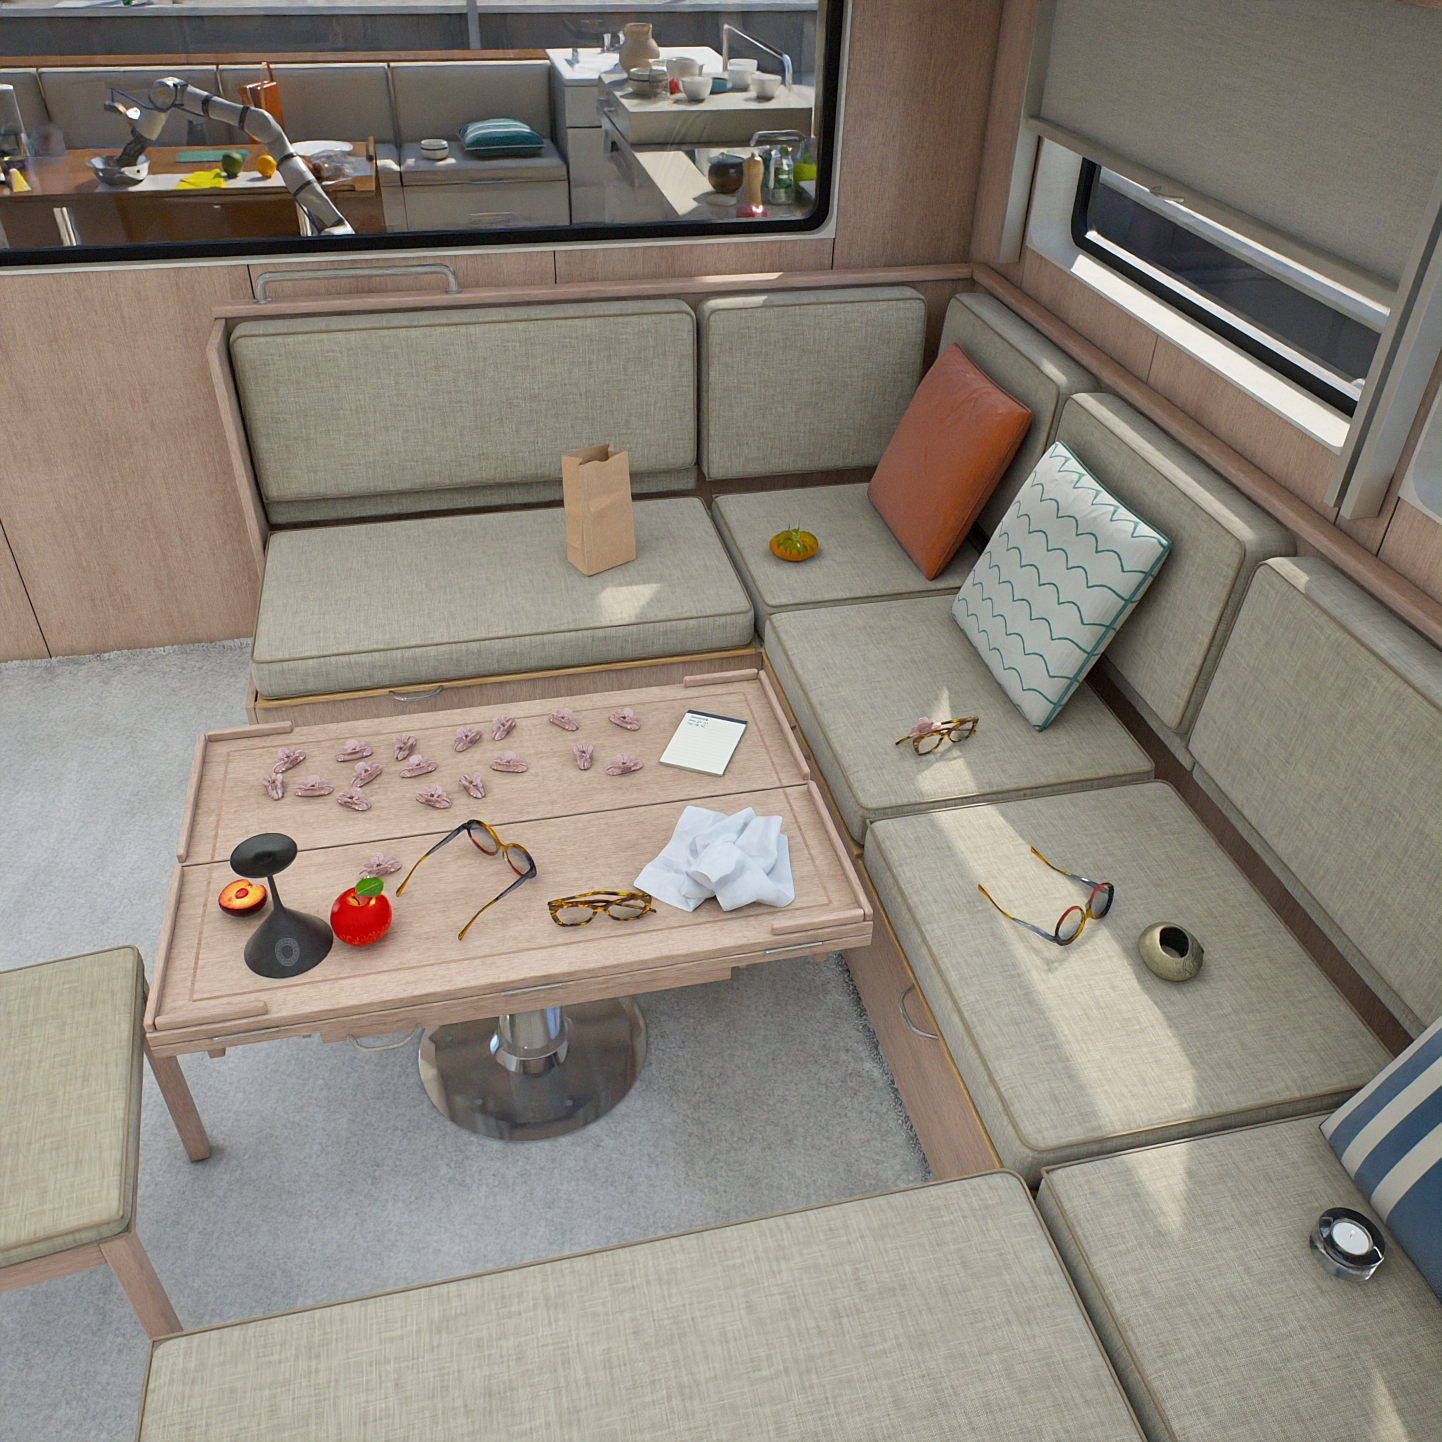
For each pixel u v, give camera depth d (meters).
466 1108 2.023
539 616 2.450
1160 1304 1.334
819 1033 2.175
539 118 5.841
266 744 1.974
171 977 1.580
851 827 2.050
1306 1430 1.233
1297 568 1.786
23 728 2.846
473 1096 2.040
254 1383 1.251
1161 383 2.245
